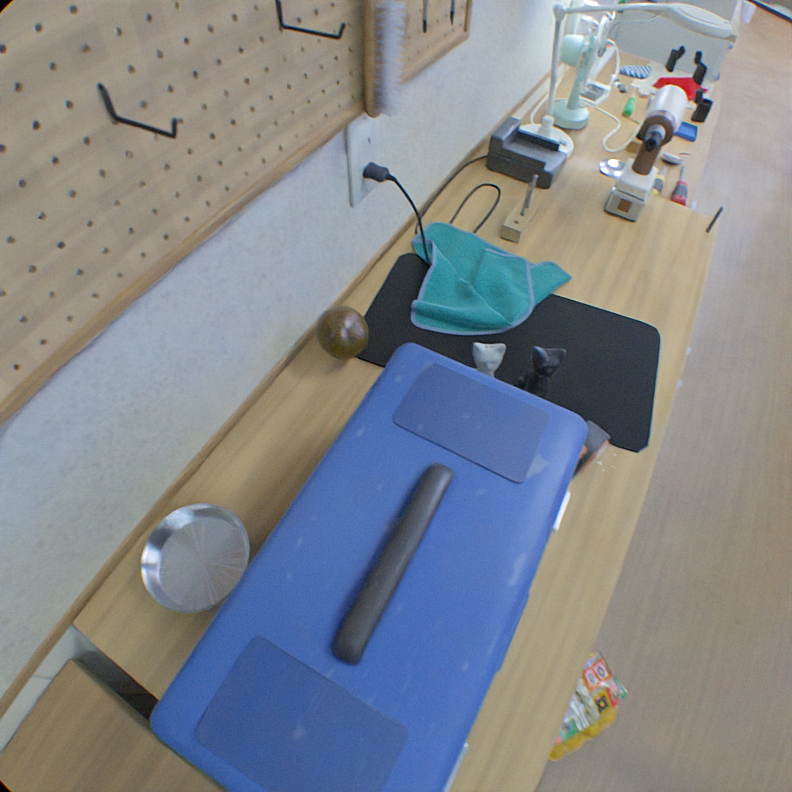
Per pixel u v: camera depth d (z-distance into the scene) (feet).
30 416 1.160
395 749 0.970
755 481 4.948
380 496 1.284
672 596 4.311
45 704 1.573
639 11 5.523
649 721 3.744
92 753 1.501
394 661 1.073
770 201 7.802
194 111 1.114
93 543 1.585
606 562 1.774
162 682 1.516
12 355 0.976
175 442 1.775
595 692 3.536
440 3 1.830
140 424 1.561
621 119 3.890
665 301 2.507
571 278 2.548
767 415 5.405
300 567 1.181
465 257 2.629
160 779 1.478
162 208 1.173
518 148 3.022
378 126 1.989
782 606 4.234
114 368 1.357
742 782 3.413
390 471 1.323
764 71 11.367
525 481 1.316
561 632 1.640
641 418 2.099
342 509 1.263
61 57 0.775
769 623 4.153
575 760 3.598
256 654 1.065
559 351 1.820
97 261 1.074
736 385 5.627
